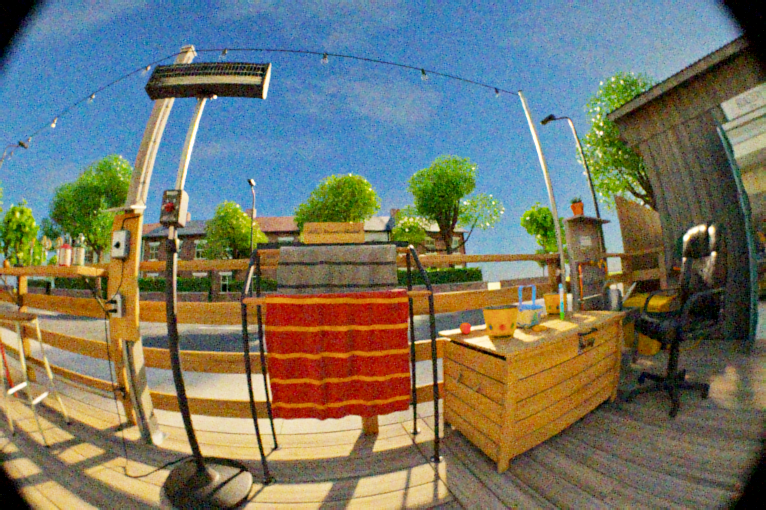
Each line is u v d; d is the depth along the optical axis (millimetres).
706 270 655
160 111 1023
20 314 357
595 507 383
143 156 982
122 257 862
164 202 719
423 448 1087
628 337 1673
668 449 401
